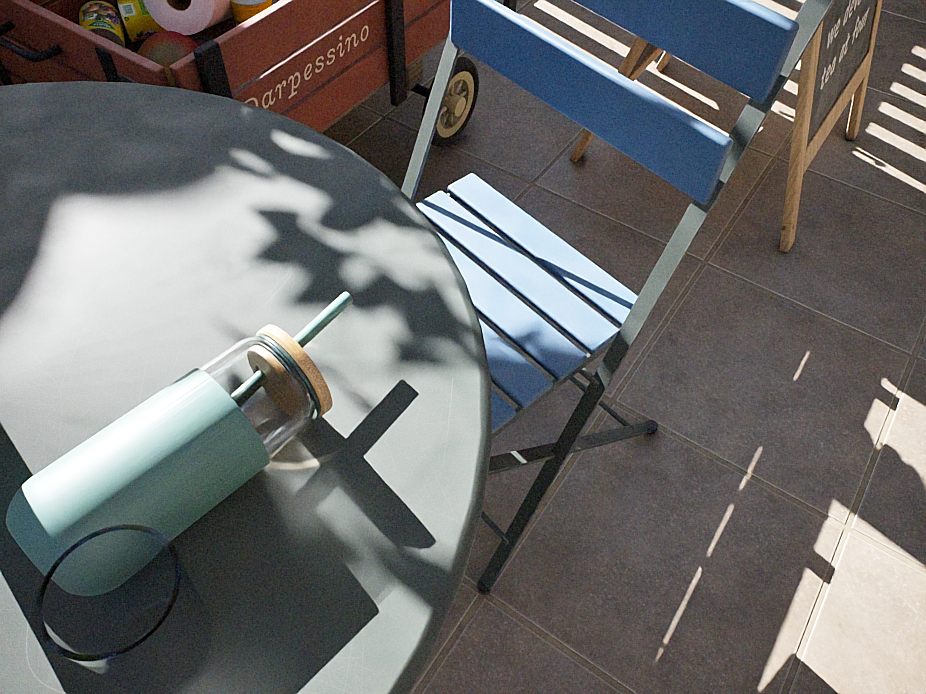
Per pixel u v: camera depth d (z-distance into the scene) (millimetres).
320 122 1305
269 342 491
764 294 1603
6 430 530
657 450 1360
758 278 1631
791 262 1664
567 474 1325
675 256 822
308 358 487
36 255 633
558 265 1011
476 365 576
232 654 442
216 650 443
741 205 1778
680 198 1785
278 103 1193
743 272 1641
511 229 1051
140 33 1446
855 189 1825
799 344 1521
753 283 1624
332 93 1296
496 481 1312
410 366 574
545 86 871
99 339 581
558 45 823
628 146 820
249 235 655
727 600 1196
